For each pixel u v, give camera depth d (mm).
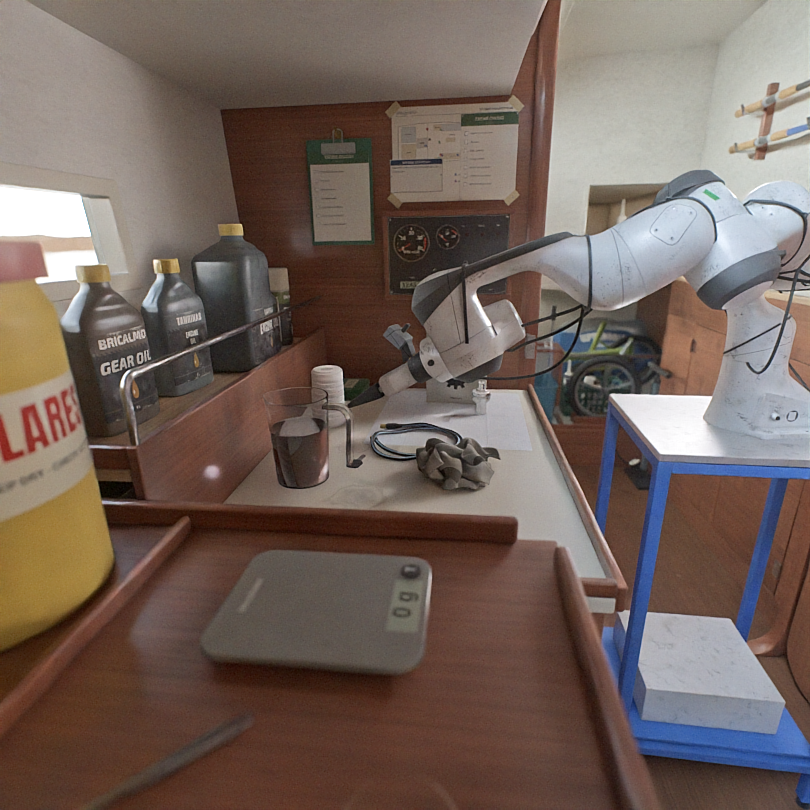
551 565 479
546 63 1113
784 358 962
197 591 452
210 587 457
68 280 740
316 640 370
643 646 1273
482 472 828
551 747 308
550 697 341
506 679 356
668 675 1188
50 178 715
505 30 812
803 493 1517
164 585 460
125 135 886
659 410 1140
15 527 372
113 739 318
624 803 263
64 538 408
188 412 683
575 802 278
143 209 927
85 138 792
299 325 1385
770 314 946
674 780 1199
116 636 402
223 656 359
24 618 388
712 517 2055
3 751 312
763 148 1765
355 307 1351
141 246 917
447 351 773
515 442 996
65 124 754
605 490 1324
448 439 1017
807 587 1393
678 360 2404
